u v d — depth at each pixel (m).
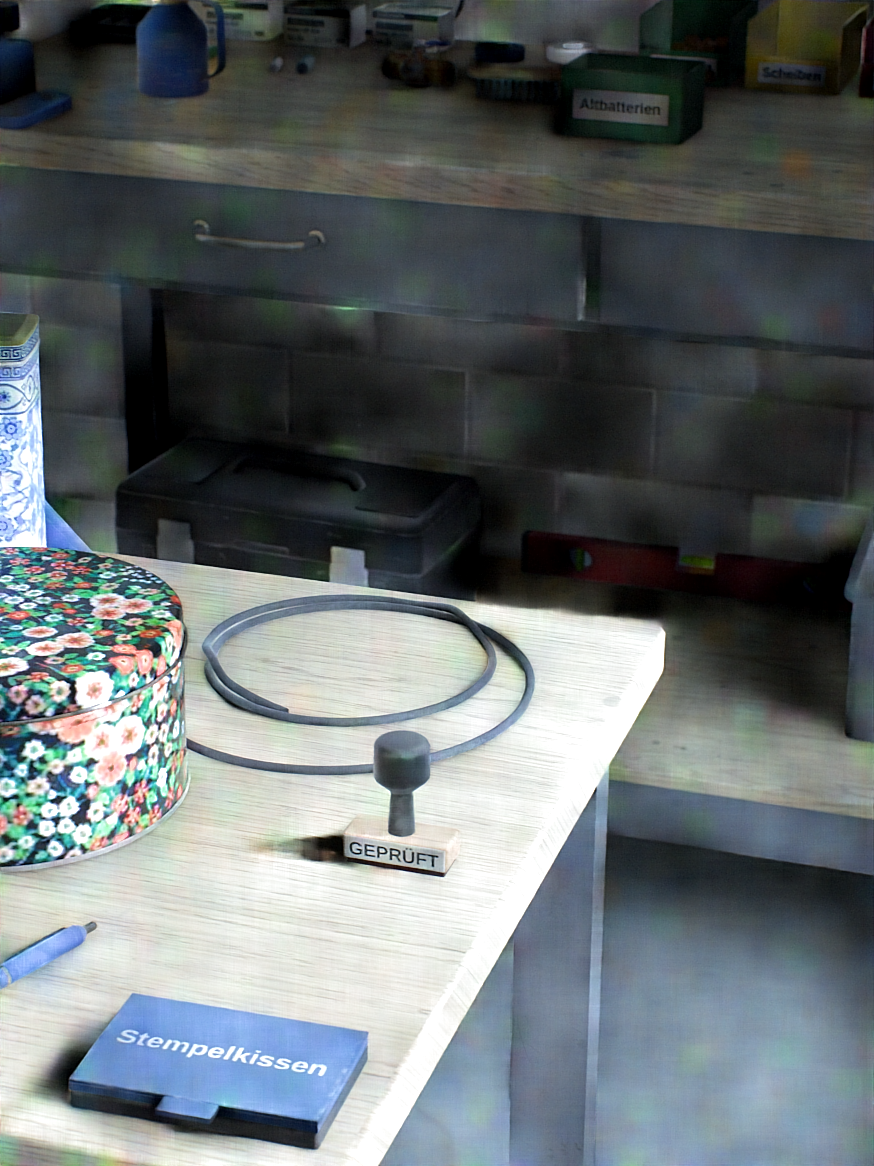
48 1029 1.101
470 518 2.971
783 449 3.131
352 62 2.901
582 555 3.155
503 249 2.495
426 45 2.755
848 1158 2.442
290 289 2.583
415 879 1.227
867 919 2.868
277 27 3.046
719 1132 2.480
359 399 3.287
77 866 1.236
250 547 2.902
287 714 1.387
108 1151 1.019
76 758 1.218
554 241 2.475
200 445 3.076
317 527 2.868
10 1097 1.053
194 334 3.328
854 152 2.492
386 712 1.403
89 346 3.383
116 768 1.236
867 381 3.065
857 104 2.707
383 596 1.544
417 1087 1.100
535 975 1.564
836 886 2.938
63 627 1.260
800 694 2.850
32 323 1.401
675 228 2.432
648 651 1.484
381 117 2.624
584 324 2.513
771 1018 2.673
